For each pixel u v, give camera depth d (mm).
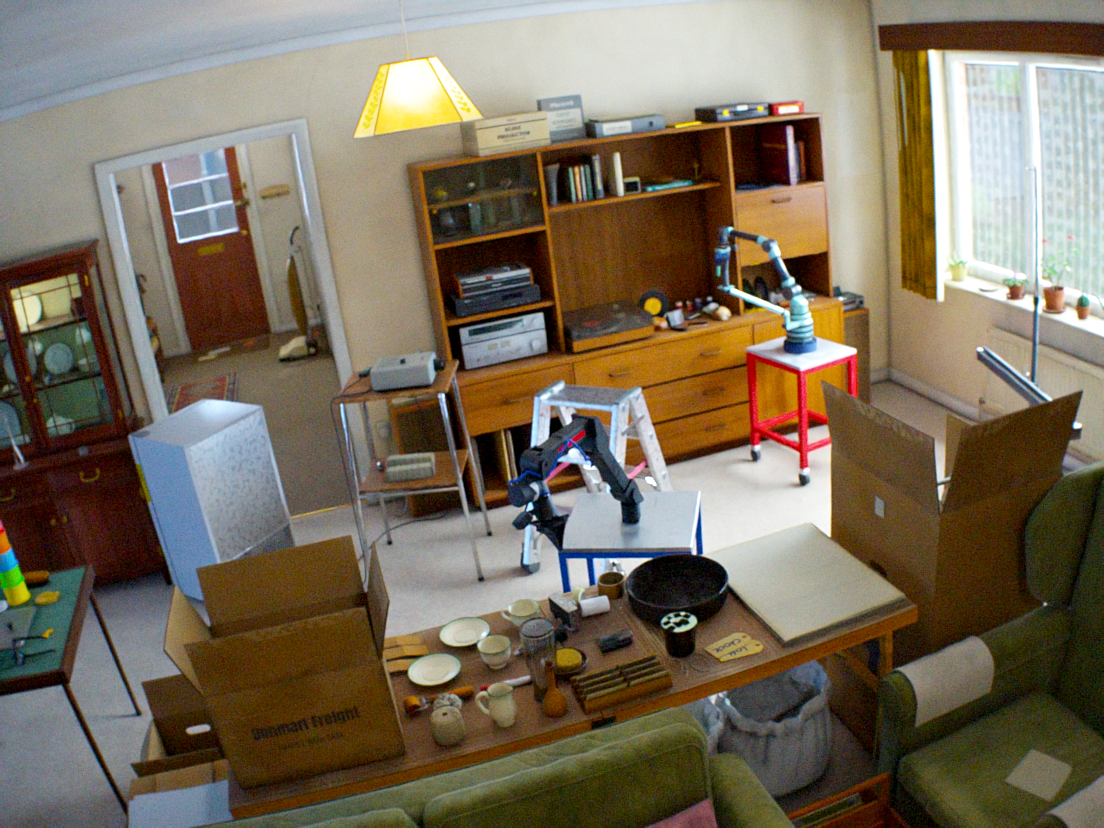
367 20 3983
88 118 4052
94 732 3320
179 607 2009
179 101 4166
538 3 4454
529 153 4378
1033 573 2249
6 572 2933
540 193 4473
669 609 2339
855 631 2239
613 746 1827
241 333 9020
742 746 2635
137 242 8446
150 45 3052
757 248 4867
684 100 4890
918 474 2252
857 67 5115
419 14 4134
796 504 4447
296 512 5105
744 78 4945
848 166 5293
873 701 2704
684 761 1814
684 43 4790
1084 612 2225
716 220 4977
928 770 2092
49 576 3105
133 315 4401
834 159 5253
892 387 5688
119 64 3458
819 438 5127
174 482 3979
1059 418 2184
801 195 4847
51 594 3000
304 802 1935
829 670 2968
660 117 4534
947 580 2291
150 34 2719
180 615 1989
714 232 5037
